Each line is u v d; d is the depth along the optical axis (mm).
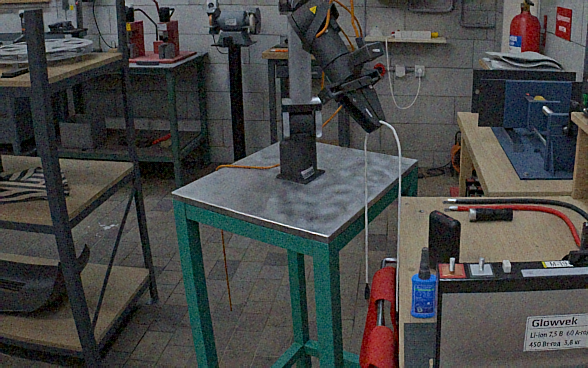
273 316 2060
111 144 3237
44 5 3364
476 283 523
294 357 1563
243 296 2175
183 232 1094
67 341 1529
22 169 1759
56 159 1393
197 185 1128
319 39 873
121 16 1784
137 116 3606
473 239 1005
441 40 3487
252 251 2554
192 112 3635
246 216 1011
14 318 1577
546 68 2022
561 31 2126
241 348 1849
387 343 836
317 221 1001
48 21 3393
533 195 1251
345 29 3595
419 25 3629
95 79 3519
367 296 971
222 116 3659
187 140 3420
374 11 3584
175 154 3103
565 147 1353
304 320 1605
